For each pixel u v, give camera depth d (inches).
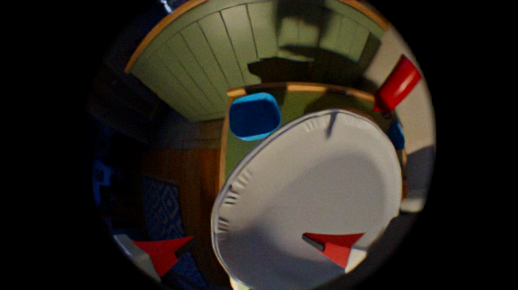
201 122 38.52
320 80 16.59
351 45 6.61
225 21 6.54
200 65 13.34
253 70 15.98
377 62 5.37
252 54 12.68
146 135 46.55
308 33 7.82
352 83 14.50
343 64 11.07
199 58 11.85
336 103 8.57
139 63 6.18
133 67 5.78
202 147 34.48
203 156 33.24
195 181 30.59
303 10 4.26
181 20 3.88
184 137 37.76
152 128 47.43
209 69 14.65
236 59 13.47
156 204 28.65
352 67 10.72
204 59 12.32
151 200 29.67
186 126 39.80
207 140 35.09
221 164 8.35
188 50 9.63
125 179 41.20
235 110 8.73
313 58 12.09
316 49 10.22
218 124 36.57
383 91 3.98
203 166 32.00
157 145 40.47
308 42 9.37
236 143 8.74
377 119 6.96
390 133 5.17
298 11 4.64
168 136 40.38
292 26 7.30
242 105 8.92
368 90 11.15
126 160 49.26
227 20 6.43
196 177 31.03
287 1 3.37
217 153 32.77
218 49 11.05
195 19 4.75
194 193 29.14
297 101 9.26
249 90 9.98
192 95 20.58
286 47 11.06
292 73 16.17
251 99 8.51
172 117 44.61
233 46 10.95
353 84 14.64
